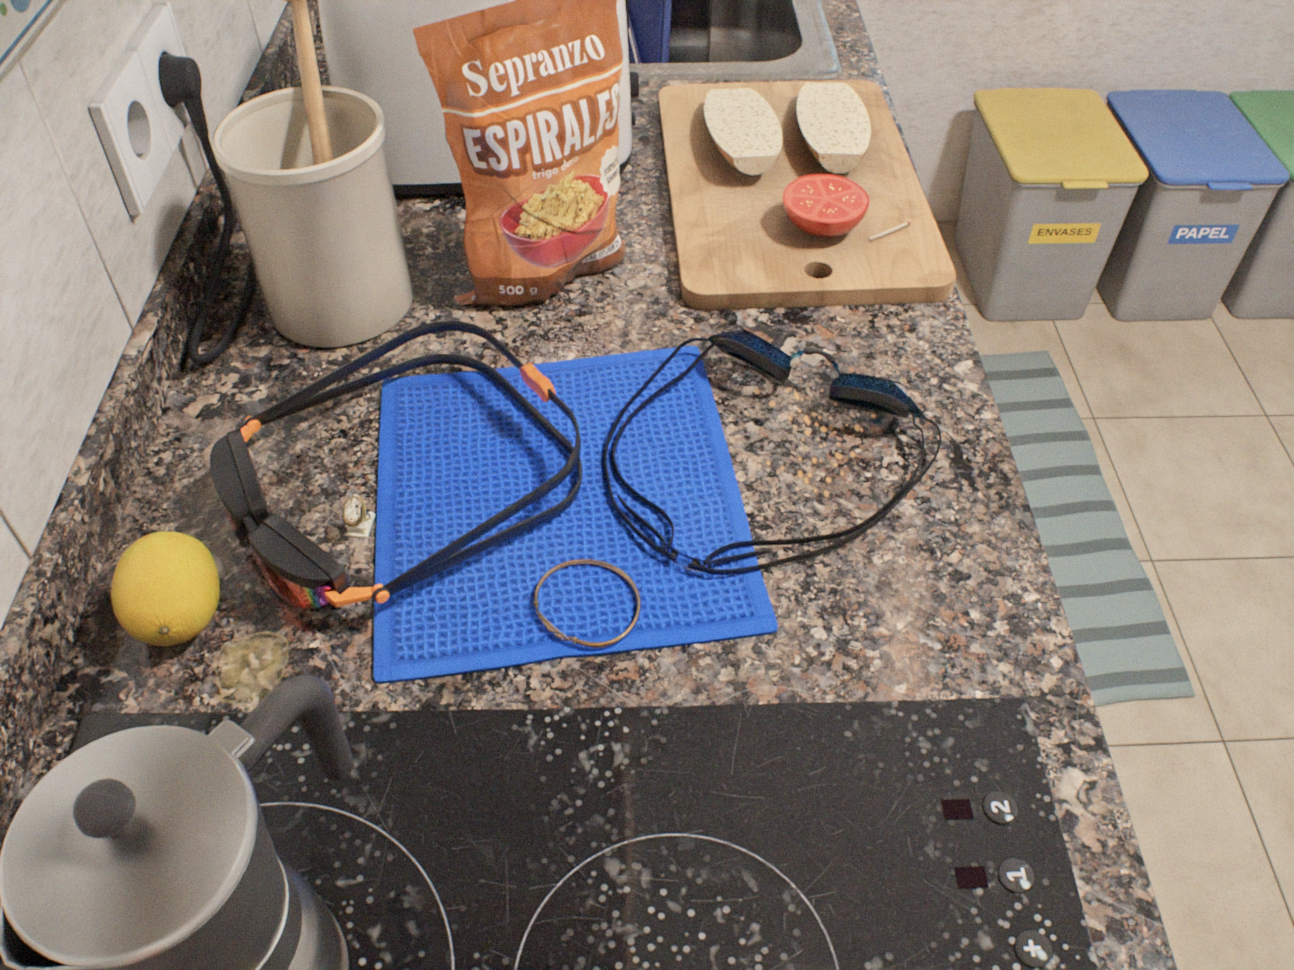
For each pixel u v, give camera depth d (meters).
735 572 0.664
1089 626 1.724
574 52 0.739
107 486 0.684
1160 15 2.121
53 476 0.642
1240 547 1.832
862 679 0.621
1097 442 2.000
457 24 0.700
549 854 0.546
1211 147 2.032
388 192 0.770
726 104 0.981
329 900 0.530
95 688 0.618
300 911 0.461
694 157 0.958
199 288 0.838
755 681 0.620
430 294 0.857
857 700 0.611
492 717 0.598
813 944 0.515
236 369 0.800
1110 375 2.122
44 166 0.634
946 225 2.459
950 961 0.509
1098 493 1.909
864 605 0.655
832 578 0.669
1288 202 2.017
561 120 0.745
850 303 0.843
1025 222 2.041
